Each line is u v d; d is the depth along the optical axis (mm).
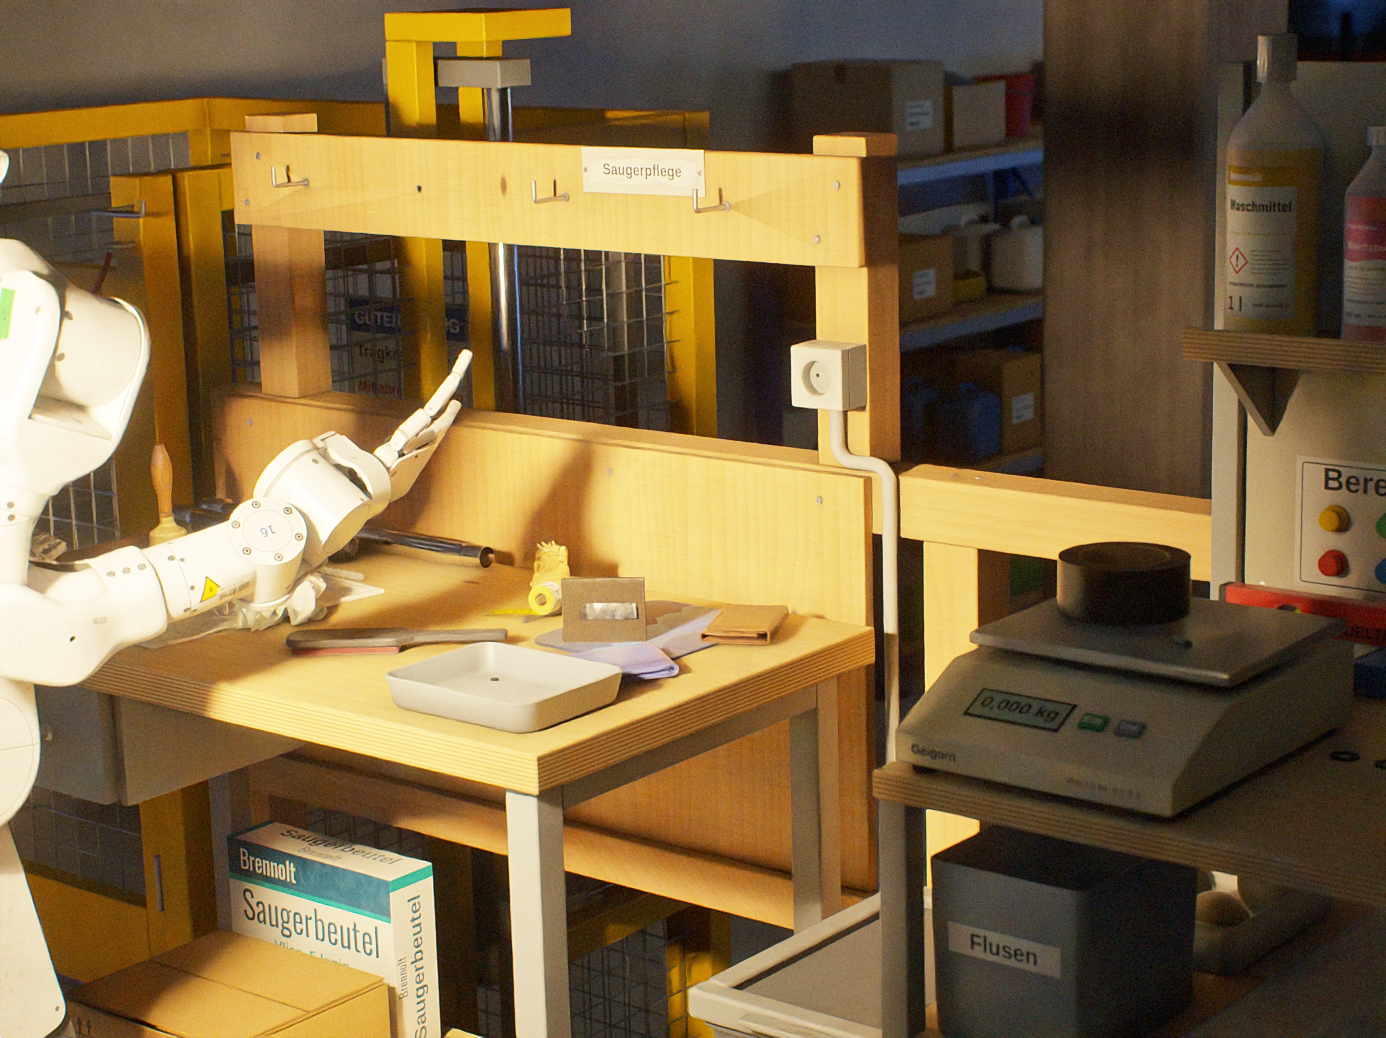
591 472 3275
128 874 4648
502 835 3463
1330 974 2417
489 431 3369
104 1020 3288
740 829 3232
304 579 2759
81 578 2613
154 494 3715
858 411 3033
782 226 3023
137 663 2940
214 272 3735
